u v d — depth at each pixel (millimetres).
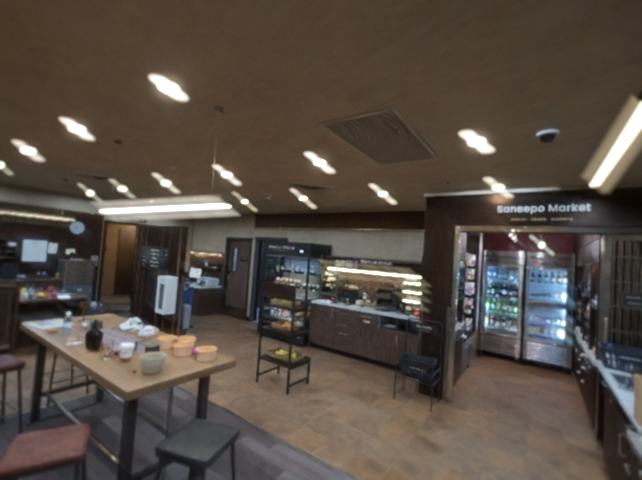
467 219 4096
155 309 5611
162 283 5546
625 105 1777
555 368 5798
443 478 2613
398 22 1278
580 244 5151
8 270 4547
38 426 2930
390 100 1907
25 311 4961
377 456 2842
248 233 8136
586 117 1945
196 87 1917
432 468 2730
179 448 1742
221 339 6131
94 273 7422
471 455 2957
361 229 6254
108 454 2251
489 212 3957
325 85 1791
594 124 2028
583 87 1634
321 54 1517
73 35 1506
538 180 3380
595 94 1689
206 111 2246
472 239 6107
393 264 5838
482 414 3792
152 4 1275
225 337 6288
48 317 5198
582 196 3452
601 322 3311
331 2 1201
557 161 2757
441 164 3069
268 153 3110
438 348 4179
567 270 5565
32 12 1370
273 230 7645
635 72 1485
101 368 2105
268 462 2658
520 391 4589
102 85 1975
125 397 1809
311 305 6040
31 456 1596
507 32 1290
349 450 2901
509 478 2672
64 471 2392
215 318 7909
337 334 5680
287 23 1327
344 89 1819
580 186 3444
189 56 1608
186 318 5919
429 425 3448
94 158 3781
